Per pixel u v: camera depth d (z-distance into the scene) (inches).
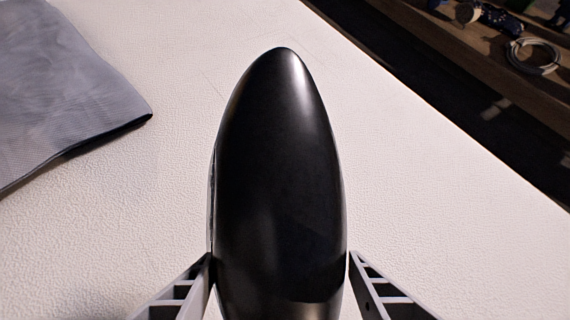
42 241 9.13
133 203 10.08
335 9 73.88
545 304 9.57
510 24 57.92
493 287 9.70
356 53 16.06
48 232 9.30
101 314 8.22
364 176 11.63
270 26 16.68
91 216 9.70
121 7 16.26
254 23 16.69
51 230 9.34
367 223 10.52
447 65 65.33
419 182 11.73
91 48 13.19
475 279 9.79
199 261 5.47
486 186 11.94
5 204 9.66
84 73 11.88
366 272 5.29
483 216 11.15
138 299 8.50
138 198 10.20
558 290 9.87
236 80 13.96
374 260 9.80
